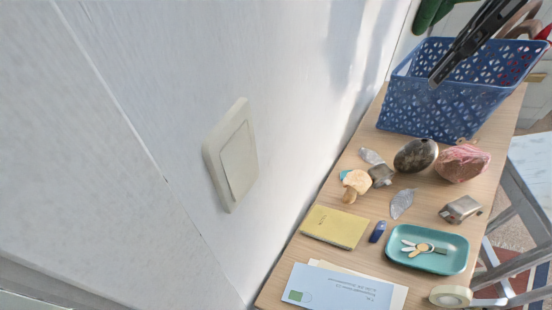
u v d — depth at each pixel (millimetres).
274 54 194
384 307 377
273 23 177
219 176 189
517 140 637
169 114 134
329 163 551
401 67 501
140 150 116
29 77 73
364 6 320
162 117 131
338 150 575
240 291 385
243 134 192
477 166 403
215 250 251
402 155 460
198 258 206
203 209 201
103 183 107
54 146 86
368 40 402
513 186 610
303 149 354
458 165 423
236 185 214
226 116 172
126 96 110
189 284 212
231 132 178
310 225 482
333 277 420
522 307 1004
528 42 428
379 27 425
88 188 102
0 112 71
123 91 108
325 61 287
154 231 147
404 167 477
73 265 111
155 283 170
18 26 67
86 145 95
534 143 621
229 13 140
